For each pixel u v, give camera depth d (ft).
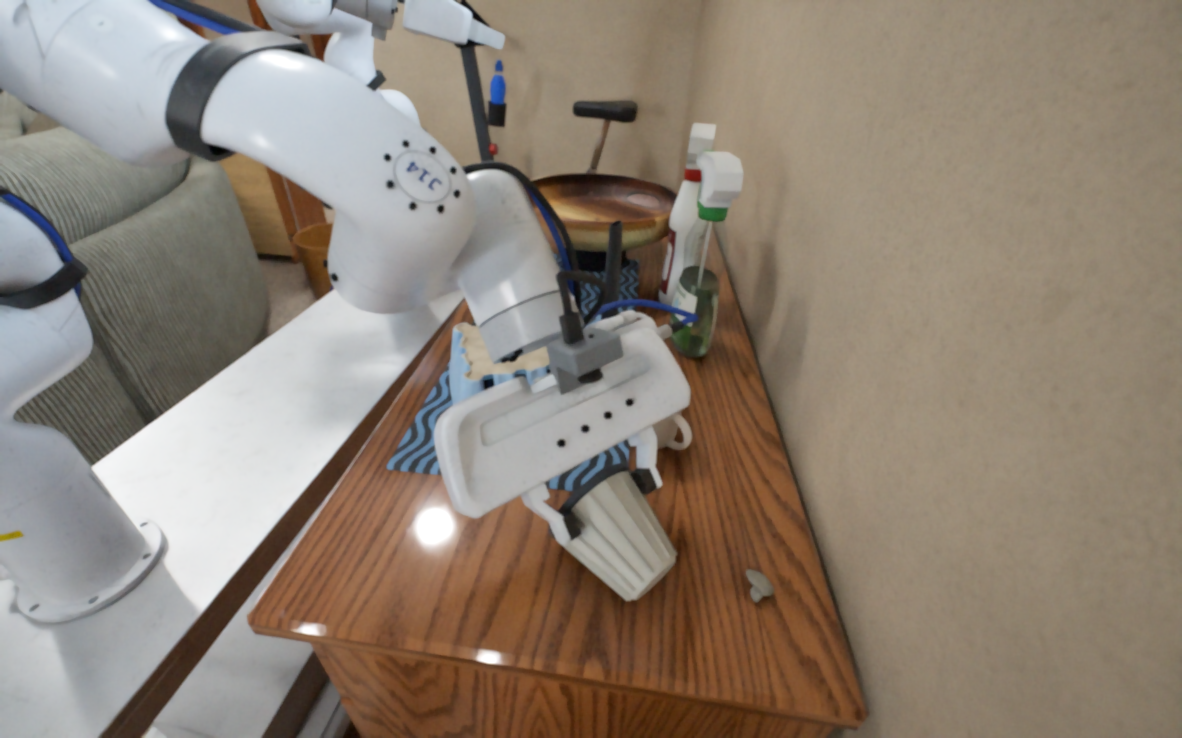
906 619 1.005
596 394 1.168
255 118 0.741
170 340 4.481
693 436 1.672
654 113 7.367
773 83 2.457
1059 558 0.683
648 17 6.712
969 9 0.991
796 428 1.706
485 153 6.955
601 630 1.123
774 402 1.968
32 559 1.548
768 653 1.092
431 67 7.412
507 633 1.111
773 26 2.568
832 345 1.481
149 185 4.628
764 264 2.305
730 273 3.046
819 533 1.446
